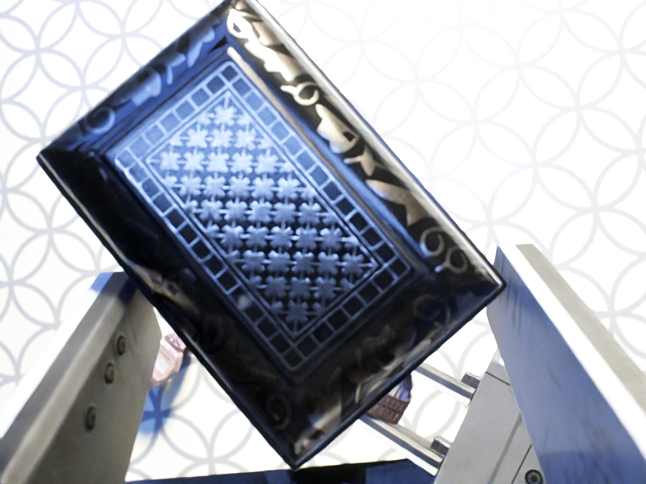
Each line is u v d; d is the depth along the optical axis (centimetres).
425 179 43.1
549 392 8.0
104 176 8.6
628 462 5.8
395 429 26.7
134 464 44.0
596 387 6.5
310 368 8.3
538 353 8.3
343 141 8.7
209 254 8.4
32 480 6.0
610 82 42.1
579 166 41.9
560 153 42.1
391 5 44.4
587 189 41.7
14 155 47.0
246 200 8.5
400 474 63.3
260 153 8.5
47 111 47.0
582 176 41.8
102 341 8.3
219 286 8.4
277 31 9.3
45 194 46.5
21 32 47.9
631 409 6.0
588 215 41.6
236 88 8.6
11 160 47.0
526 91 42.8
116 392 8.6
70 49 47.2
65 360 7.7
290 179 8.5
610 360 6.8
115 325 8.8
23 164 46.9
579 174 41.9
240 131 8.5
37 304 45.8
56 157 8.8
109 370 8.3
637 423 5.8
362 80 44.2
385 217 8.5
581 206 41.7
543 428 8.3
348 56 44.5
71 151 8.6
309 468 94.9
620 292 40.9
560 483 7.8
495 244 42.2
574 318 7.7
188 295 8.5
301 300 8.4
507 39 43.2
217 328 8.5
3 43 48.0
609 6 42.5
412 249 8.5
